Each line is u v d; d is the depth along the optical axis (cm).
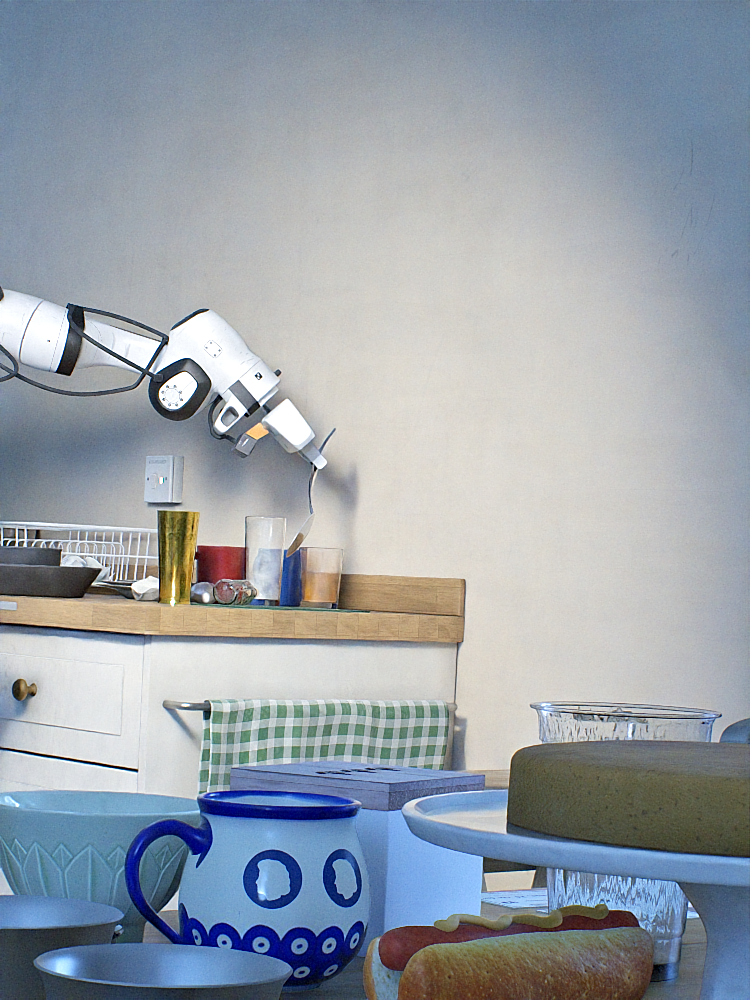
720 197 344.7
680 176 351.2
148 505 456.0
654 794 88.6
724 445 341.4
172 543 379.1
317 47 422.3
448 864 129.2
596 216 364.5
